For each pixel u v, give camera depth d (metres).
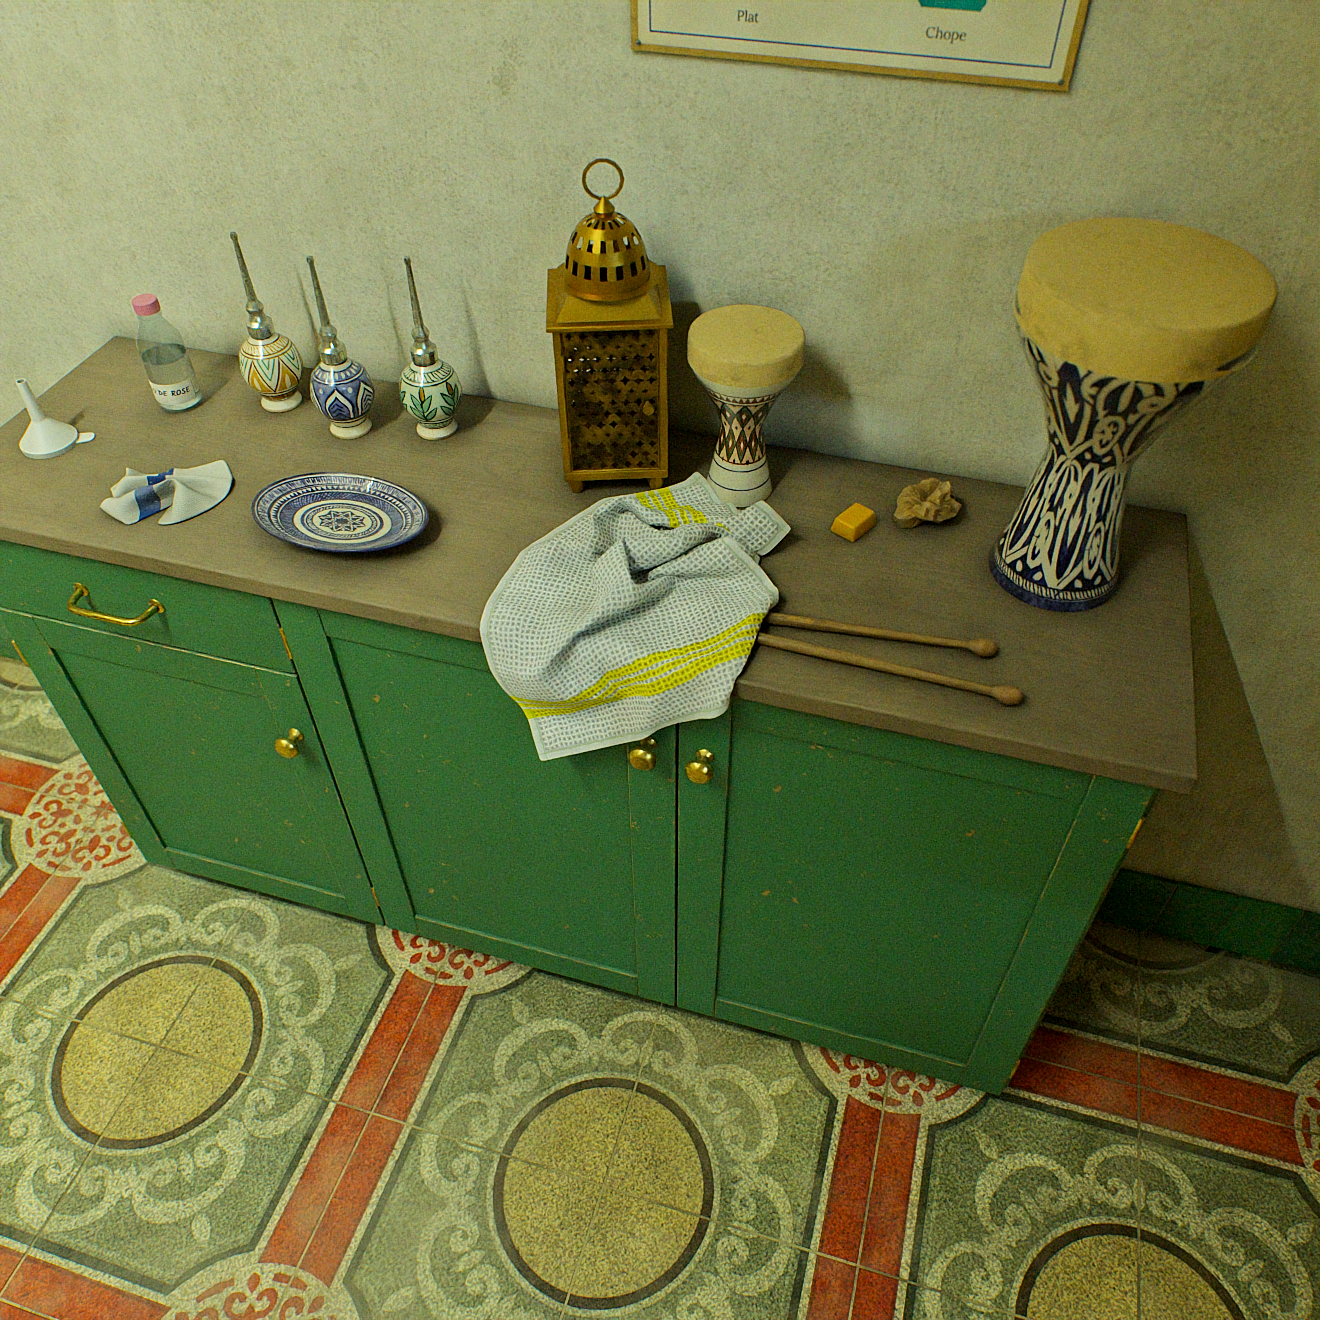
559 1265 1.543
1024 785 1.149
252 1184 1.619
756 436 1.293
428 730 1.403
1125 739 1.084
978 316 1.240
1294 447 1.240
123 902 1.951
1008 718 1.104
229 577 1.265
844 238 1.222
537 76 1.195
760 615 1.173
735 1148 1.653
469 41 1.190
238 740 1.555
